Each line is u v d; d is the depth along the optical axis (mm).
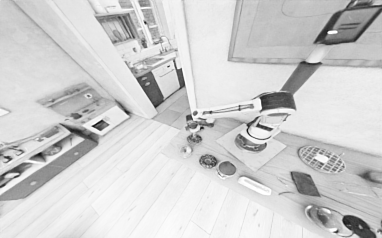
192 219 1009
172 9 477
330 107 512
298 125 674
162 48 2411
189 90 859
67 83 1534
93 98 1818
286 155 648
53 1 782
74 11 870
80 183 1387
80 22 917
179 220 1015
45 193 1354
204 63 630
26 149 1286
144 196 1192
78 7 877
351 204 469
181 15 474
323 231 427
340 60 366
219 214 1009
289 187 538
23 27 1115
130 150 1651
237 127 829
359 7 215
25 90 1282
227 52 526
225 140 761
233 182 584
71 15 866
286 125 717
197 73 711
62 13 833
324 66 410
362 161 577
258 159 641
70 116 1516
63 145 1583
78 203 1227
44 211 1213
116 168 1471
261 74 535
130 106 2066
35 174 1333
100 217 1109
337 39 246
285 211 480
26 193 1340
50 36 1256
